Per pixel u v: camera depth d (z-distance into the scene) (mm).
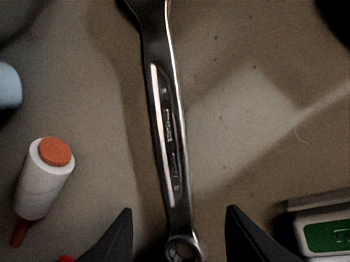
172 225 226
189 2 163
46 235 383
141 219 260
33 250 427
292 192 172
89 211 303
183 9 167
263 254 61
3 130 338
